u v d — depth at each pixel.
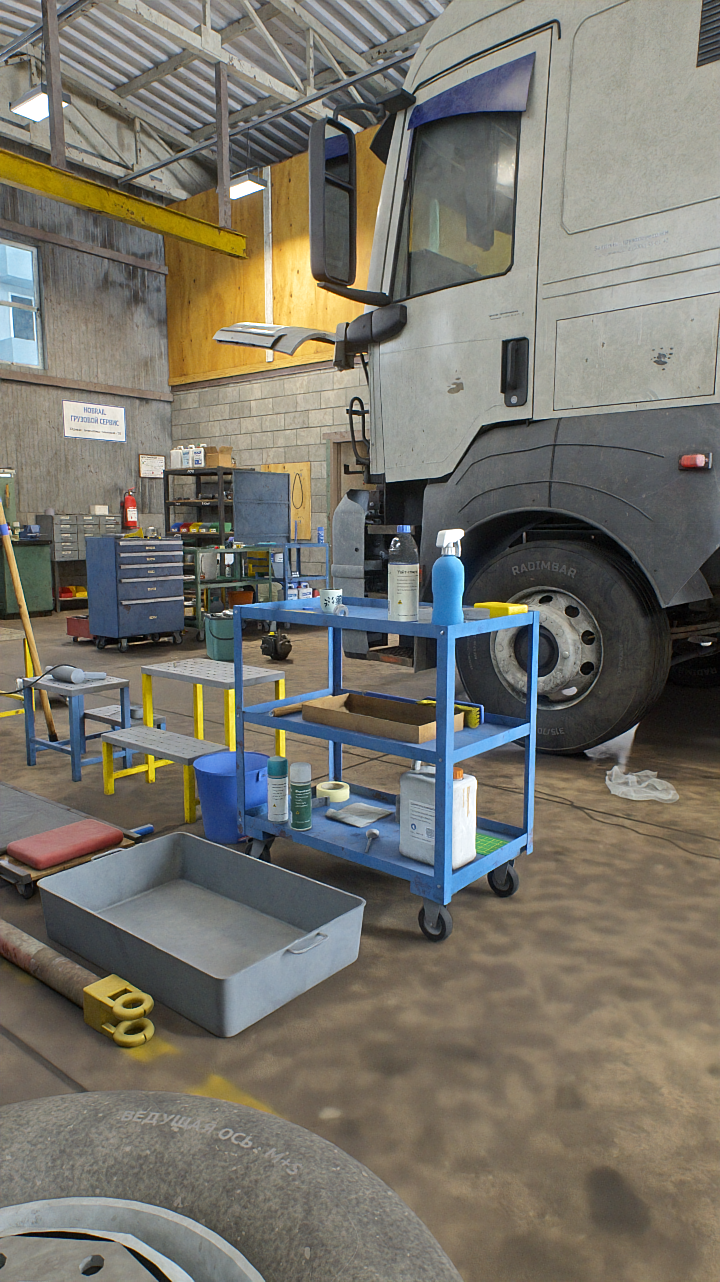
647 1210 1.385
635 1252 1.309
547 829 3.048
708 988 2.026
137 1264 0.902
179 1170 1.064
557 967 2.113
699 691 5.507
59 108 6.643
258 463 10.692
